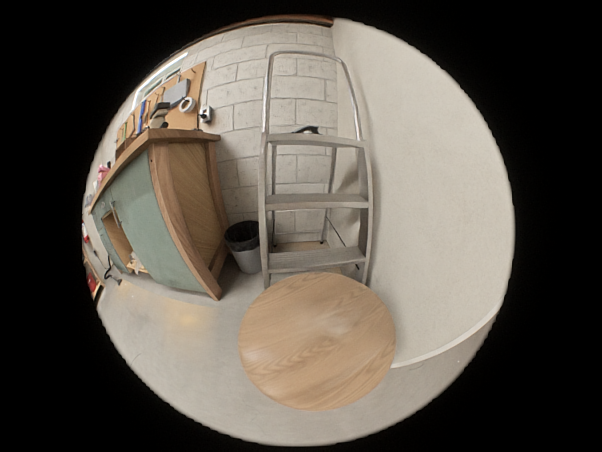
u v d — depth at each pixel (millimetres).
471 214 102
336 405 64
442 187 178
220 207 808
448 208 170
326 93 540
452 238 162
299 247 1107
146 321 318
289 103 574
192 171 500
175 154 342
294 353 160
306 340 182
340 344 170
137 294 438
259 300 249
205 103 450
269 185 871
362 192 426
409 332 242
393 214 386
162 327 361
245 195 881
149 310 401
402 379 191
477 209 82
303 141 355
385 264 435
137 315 299
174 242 389
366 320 203
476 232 89
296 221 1050
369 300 241
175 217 371
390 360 116
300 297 261
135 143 112
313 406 68
